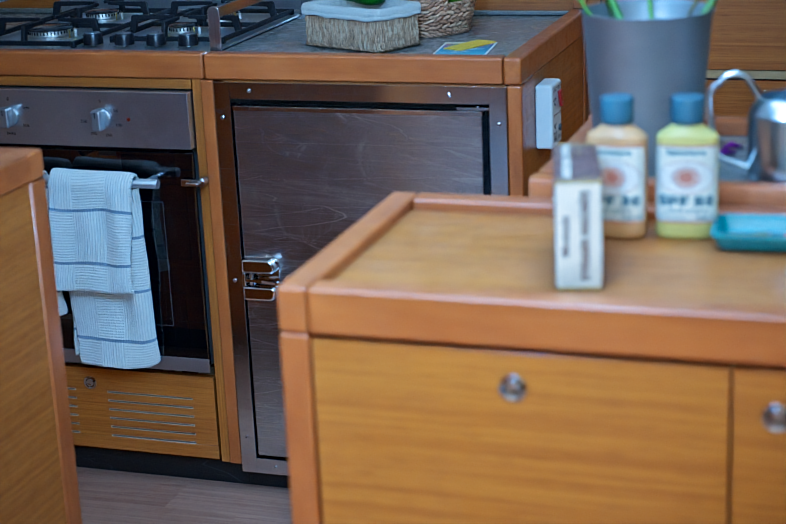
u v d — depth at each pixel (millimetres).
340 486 1786
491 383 1692
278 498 3406
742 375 1605
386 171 3131
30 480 2457
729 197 1970
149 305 3342
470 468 1729
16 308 2394
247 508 3366
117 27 3545
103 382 3483
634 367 1638
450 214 2037
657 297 1693
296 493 1804
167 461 3527
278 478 3452
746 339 1591
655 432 1651
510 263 1829
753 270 1767
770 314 1583
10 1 3966
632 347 1630
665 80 2017
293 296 1733
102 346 3375
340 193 3175
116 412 3495
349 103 3170
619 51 2015
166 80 3230
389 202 2047
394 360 1720
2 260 2350
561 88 3346
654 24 1989
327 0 3331
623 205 1886
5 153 2411
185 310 3346
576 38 3441
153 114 3237
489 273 1797
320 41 3279
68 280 3318
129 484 3505
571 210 1701
